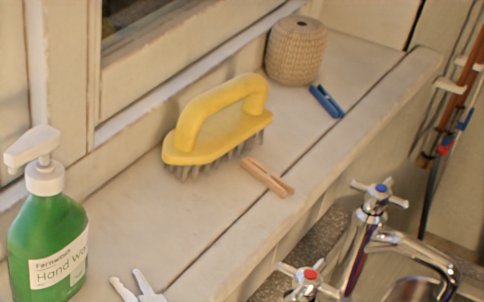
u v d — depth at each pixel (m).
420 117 1.350
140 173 0.741
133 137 0.726
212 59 0.820
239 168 0.754
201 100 0.693
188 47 0.777
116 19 3.602
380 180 1.316
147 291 0.604
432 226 2.406
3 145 0.590
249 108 0.766
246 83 0.721
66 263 0.560
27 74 0.574
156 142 0.775
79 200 0.696
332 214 1.010
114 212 0.691
